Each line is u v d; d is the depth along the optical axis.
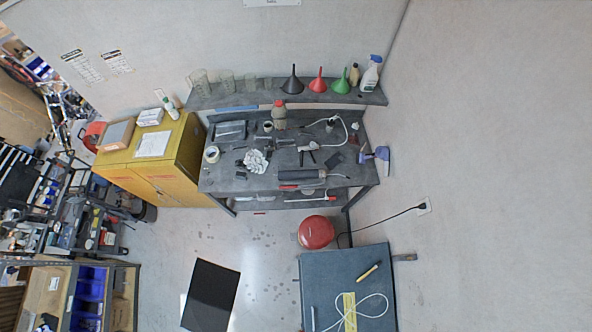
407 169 0.910
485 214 0.420
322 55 0.973
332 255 1.015
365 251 1.021
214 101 1.007
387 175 1.049
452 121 0.560
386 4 0.657
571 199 0.192
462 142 0.521
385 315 0.835
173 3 0.590
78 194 1.013
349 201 1.777
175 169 1.085
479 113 0.430
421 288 0.700
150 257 1.714
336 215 2.033
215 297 1.586
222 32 0.788
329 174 1.217
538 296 0.227
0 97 1.506
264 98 1.013
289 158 1.304
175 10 0.623
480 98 0.415
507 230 0.337
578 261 0.168
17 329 0.549
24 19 0.393
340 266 0.985
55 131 1.905
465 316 0.420
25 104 1.928
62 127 1.965
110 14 0.536
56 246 0.967
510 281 0.302
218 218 1.984
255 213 1.892
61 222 1.071
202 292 1.597
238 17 0.726
